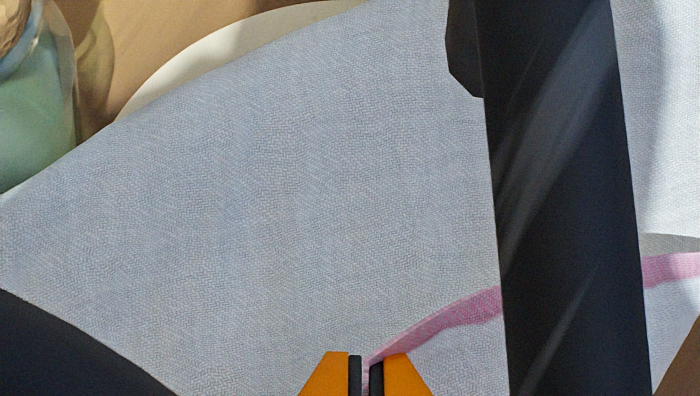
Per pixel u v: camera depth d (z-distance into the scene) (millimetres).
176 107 337
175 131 334
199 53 369
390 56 339
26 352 59
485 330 304
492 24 100
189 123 335
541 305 95
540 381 95
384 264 341
